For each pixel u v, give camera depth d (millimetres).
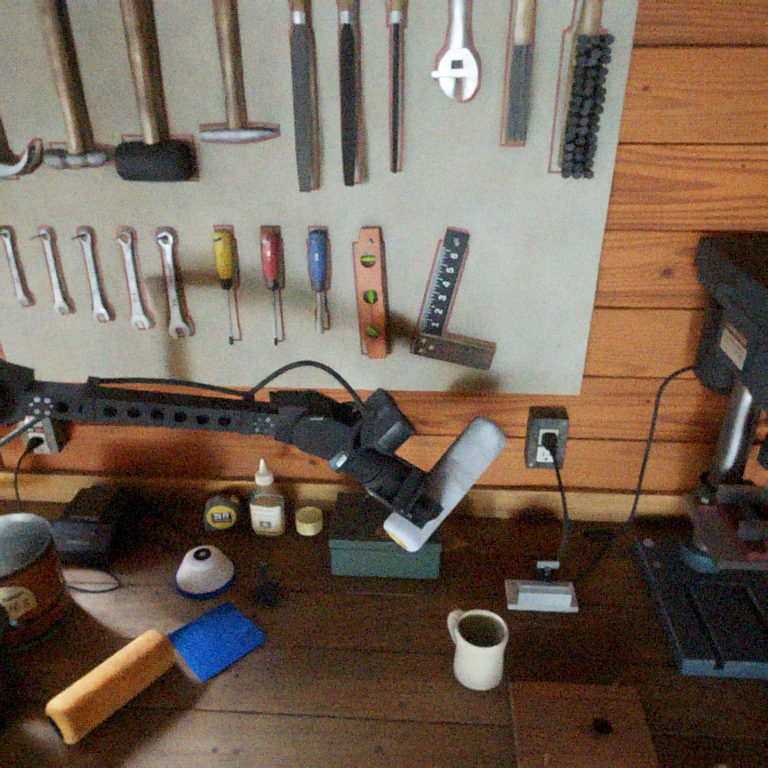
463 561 1305
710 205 1118
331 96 1045
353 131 1027
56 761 956
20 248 1193
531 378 1249
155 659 1043
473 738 983
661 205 1123
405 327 1217
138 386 1349
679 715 1014
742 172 1091
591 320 1225
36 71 1055
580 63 930
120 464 1442
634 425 1320
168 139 1090
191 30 1014
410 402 1327
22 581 1079
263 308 1217
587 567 1280
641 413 1307
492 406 1320
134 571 1286
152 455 1426
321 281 1156
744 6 985
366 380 1273
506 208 1108
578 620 1176
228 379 1290
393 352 1242
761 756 957
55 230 1173
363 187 1106
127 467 1444
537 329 1203
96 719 975
